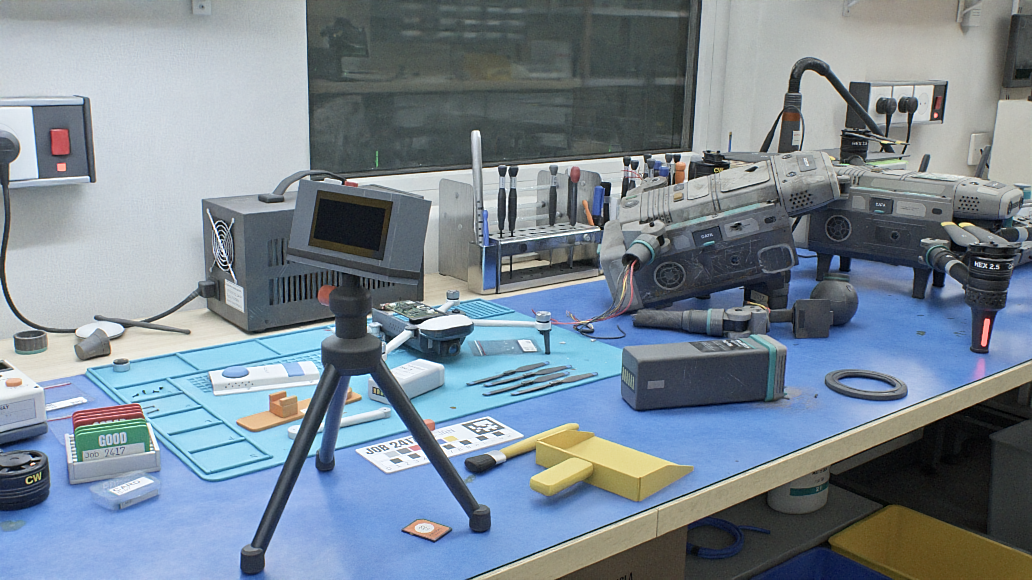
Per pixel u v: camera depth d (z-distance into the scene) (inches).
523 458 35.83
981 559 77.39
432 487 33.37
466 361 45.87
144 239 51.58
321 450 33.80
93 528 30.11
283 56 54.30
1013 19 100.68
